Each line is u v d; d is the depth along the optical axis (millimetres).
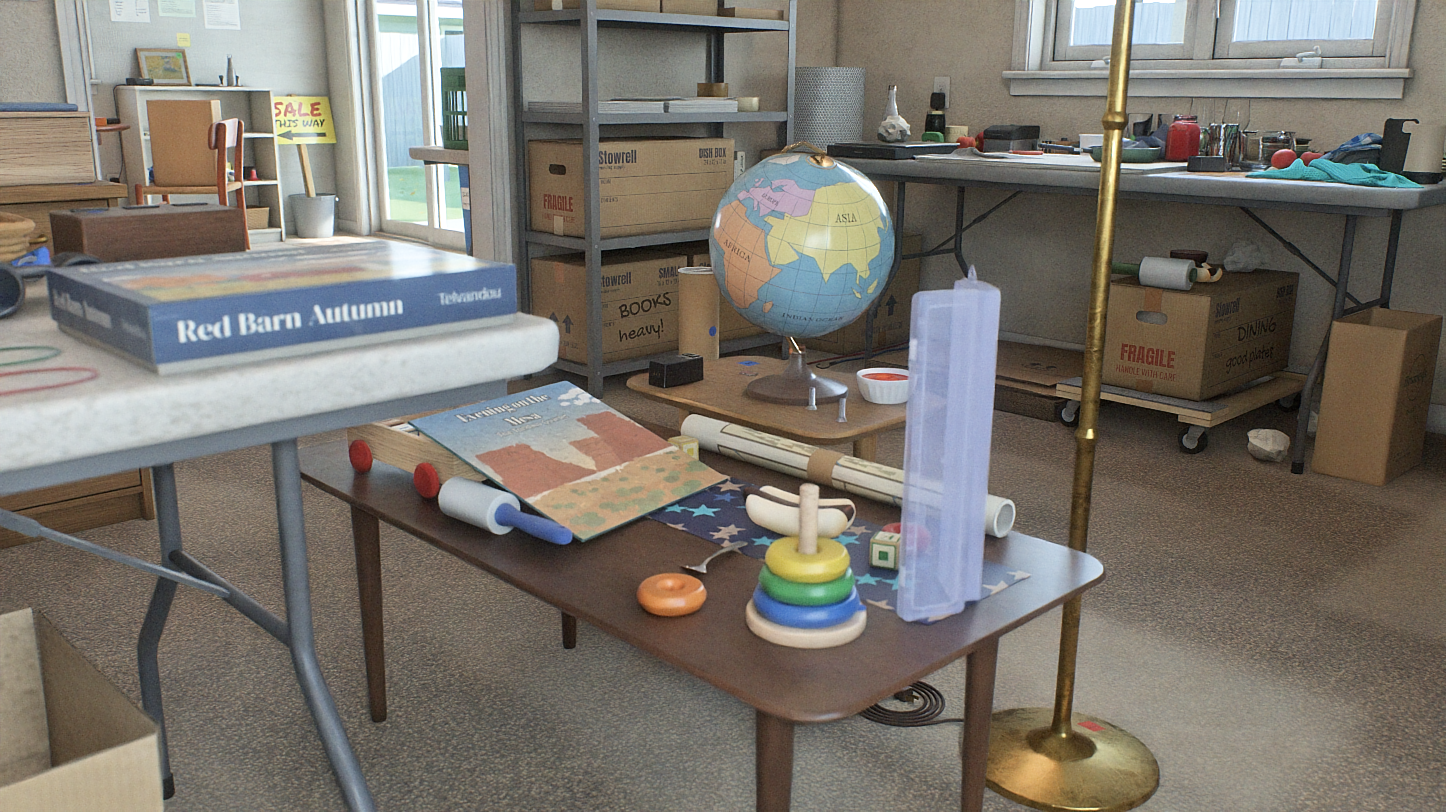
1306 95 3622
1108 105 1542
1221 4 3878
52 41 2935
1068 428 3543
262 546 2586
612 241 3750
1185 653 2128
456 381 1070
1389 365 2976
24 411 832
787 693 1107
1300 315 3754
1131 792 1679
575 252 4155
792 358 2015
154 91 7191
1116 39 1519
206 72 7398
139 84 6954
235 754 1783
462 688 1983
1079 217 4236
